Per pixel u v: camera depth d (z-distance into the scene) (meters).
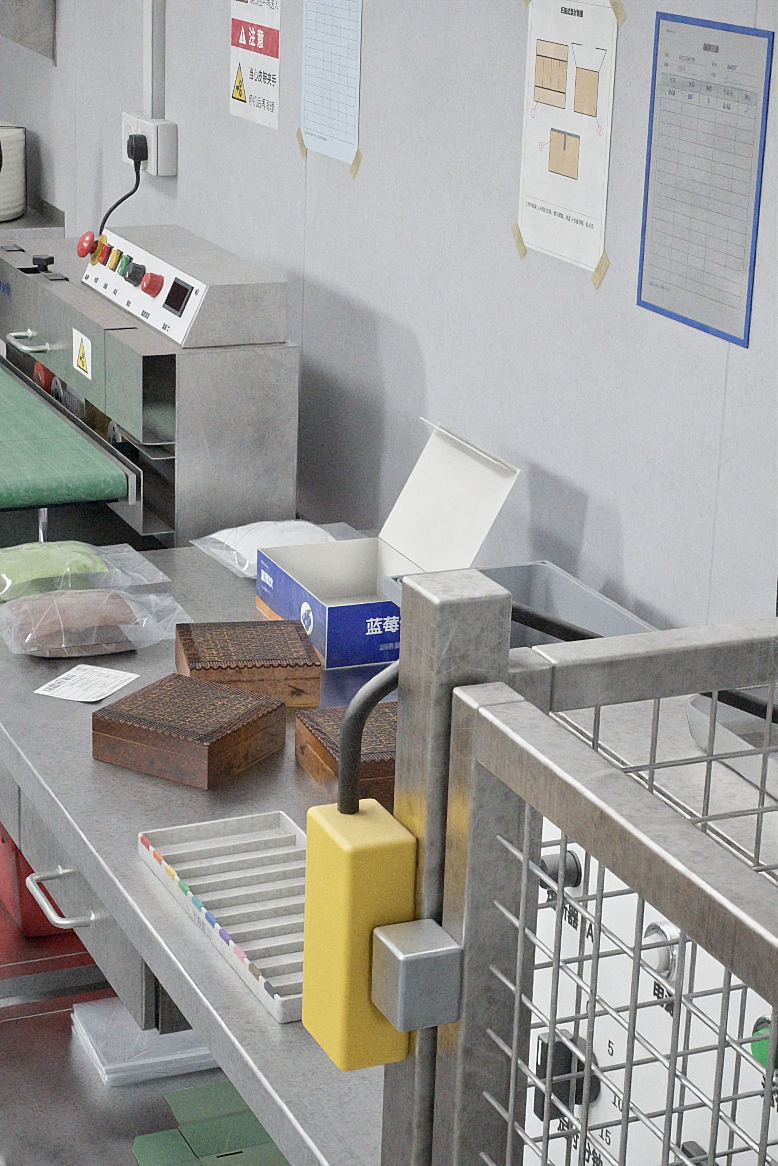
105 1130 2.803
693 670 0.858
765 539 2.371
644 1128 1.134
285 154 3.466
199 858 2.113
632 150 2.539
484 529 2.638
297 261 3.463
